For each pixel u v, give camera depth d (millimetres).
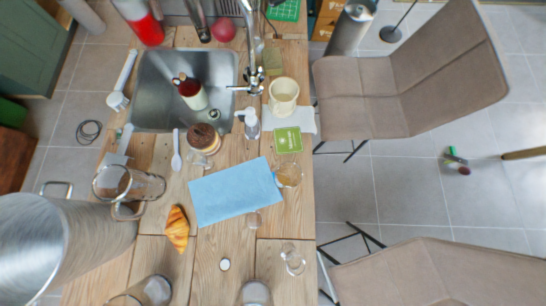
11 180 1359
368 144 1550
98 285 455
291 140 550
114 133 558
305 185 519
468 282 578
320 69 892
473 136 1569
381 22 1889
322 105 859
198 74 749
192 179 522
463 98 608
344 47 1325
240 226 491
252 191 508
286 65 622
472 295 579
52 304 1255
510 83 520
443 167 1500
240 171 528
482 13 589
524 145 1549
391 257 677
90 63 1758
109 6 1942
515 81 1709
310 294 451
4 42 1315
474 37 588
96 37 1837
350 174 1485
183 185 518
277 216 497
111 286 454
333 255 1333
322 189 1454
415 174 1485
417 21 1892
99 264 388
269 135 557
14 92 1530
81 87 1690
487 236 1367
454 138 1564
